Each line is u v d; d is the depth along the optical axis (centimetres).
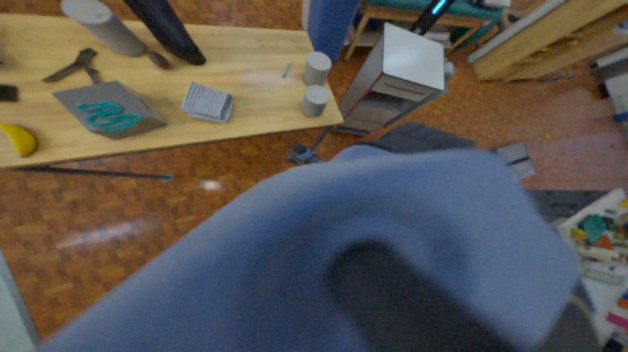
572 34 161.5
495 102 235.5
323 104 60.1
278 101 66.2
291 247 5.4
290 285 5.4
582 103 317.4
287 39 70.3
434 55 79.4
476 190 7.0
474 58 219.9
